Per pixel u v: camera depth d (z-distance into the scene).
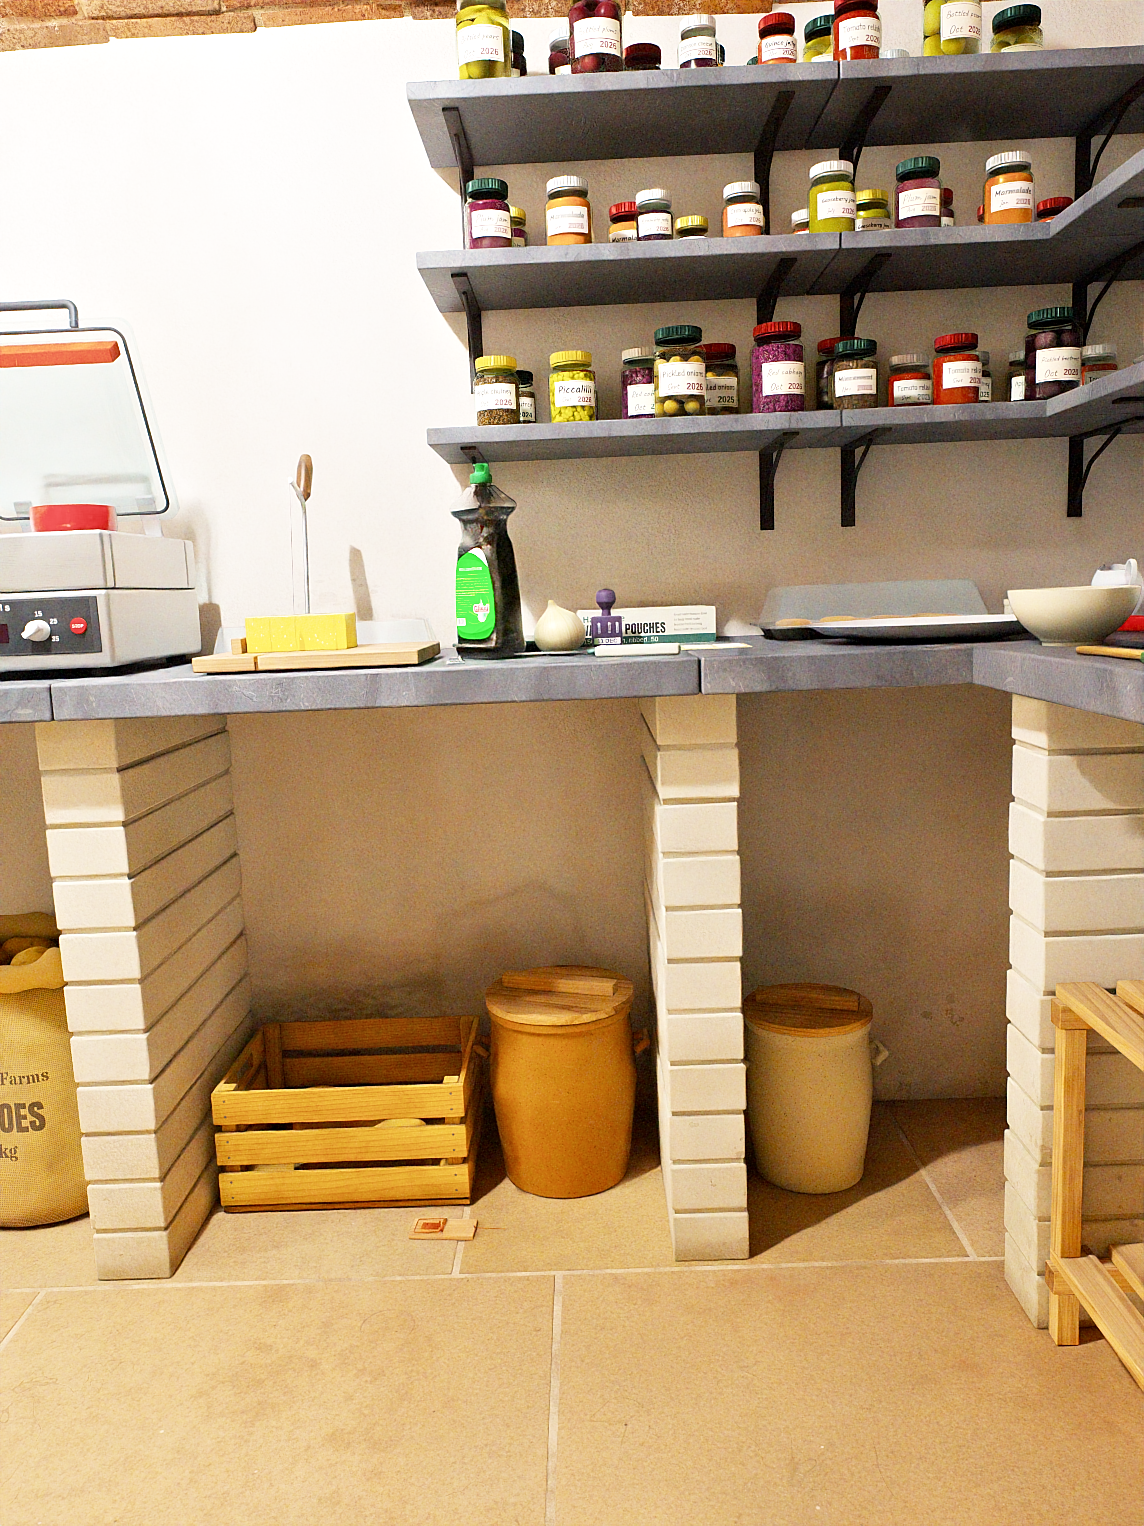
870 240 1.647
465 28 1.628
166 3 1.815
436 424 1.954
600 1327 1.513
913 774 2.036
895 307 1.918
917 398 1.829
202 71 1.874
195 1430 1.356
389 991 2.107
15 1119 1.768
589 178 1.892
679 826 1.557
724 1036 1.599
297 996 2.110
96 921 1.584
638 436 1.701
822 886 2.068
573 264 1.670
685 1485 1.242
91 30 1.848
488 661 1.555
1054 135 1.862
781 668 1.462
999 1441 1.285
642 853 2.063
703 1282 1.601
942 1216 1.739
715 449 1.908
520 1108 1.811
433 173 1.893
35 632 1.521
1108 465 1.952
